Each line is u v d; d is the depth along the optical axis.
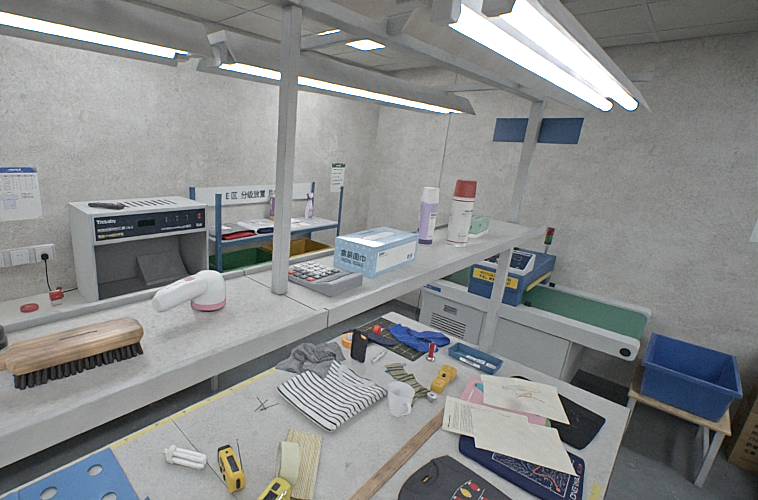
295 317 0.644
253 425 1.282
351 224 4.329
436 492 1.051
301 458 1.151
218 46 0.848
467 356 1.781
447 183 3.744
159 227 2.229
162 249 2.700
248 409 1.357
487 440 1.247
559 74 0.805
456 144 3.624
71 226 2.250
